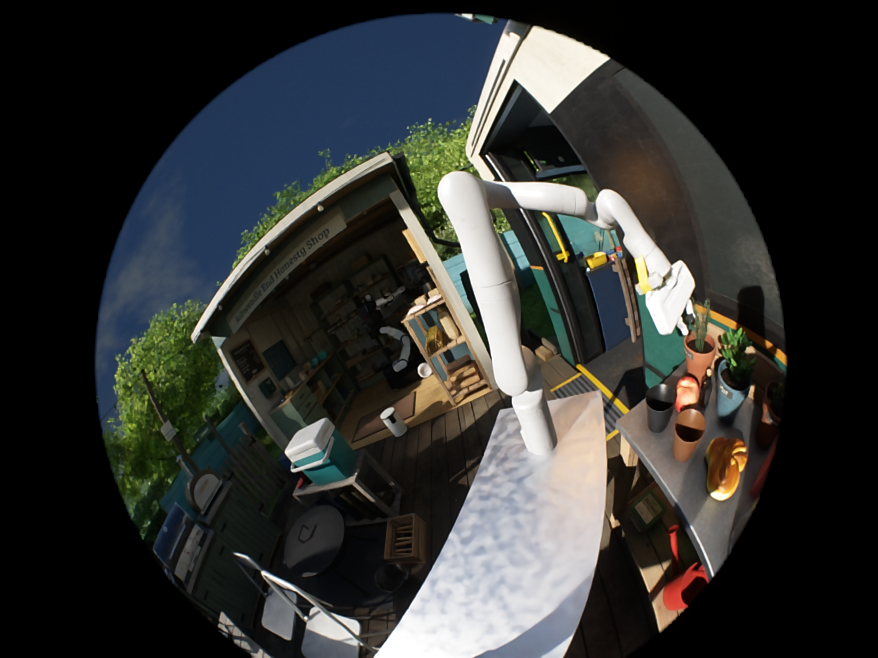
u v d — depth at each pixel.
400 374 3.656
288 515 1.985
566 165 1.210
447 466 1.833
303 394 2.931
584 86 0.187
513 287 0.462
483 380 2.496
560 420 0.738
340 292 4.152
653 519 0.434
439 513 1.437
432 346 2.361
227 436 6.701
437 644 0.228
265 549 1.311
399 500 1.626
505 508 0.565
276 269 1.892
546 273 1.735
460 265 6.035
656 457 0.327
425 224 2.173
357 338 4.165
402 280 4.126
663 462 0.303
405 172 1.692
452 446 2.018
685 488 0.210
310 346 4.461
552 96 0.342
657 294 0.303
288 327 3.940
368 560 1.213
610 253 1.674
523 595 0.301
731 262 0.157
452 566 0.458
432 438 2.251
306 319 4.310
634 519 0.527
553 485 0.547
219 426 6.467
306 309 4.235
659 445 0.342
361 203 1.739
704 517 0.120
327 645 0.294
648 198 0.375
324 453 1.273
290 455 1.290
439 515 1.421
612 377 1.625
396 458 2.226
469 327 2.194
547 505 0.503
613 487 0.927
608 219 0.330
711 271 0.259
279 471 2.649
